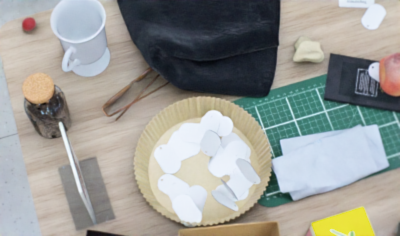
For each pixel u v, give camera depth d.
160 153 1.216
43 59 1.300
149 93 1.239
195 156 1.214
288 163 1.174
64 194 1.196
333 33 1.302
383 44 1.289
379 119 1.229
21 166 2.010
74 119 1.250
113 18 1.330
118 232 1.167
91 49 1.207
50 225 1.175
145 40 1.230
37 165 1.218
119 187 1.198
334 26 1.308
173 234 1.163
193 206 1.154
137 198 1.189
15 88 1.279
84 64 1.247
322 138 1.209
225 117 1.215
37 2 2.227
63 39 1.173
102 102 1.262
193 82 1.238
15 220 1.947
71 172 1.211
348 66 1.261
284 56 1.286
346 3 1.325
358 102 1.233
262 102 1.249
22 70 1.293
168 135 1.232
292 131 1.225
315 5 1.327
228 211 1.173
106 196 1.192
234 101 1.252
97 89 1.272
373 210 1.167
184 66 1.244
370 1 1.325
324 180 1.176
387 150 1.205
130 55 1.297
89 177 1.207
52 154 1.226
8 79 1.286
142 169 1.192
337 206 1.172
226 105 1.214
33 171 1.214
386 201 1.172
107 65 1.291
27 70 1.292
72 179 1.206
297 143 1.214
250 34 1.258
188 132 1.224
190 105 1.224
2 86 2.114
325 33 1.302
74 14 1.237
